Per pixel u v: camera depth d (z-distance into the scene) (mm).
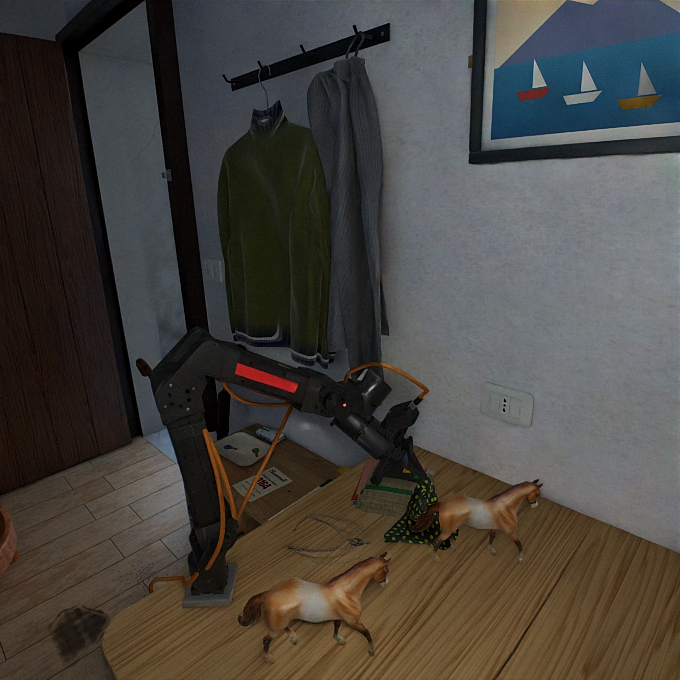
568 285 843
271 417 1681
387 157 1058
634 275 763
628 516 861
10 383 2175
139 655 660
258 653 660
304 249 1199
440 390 1109
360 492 1002
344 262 1079
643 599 717
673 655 625
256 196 1375
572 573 776
